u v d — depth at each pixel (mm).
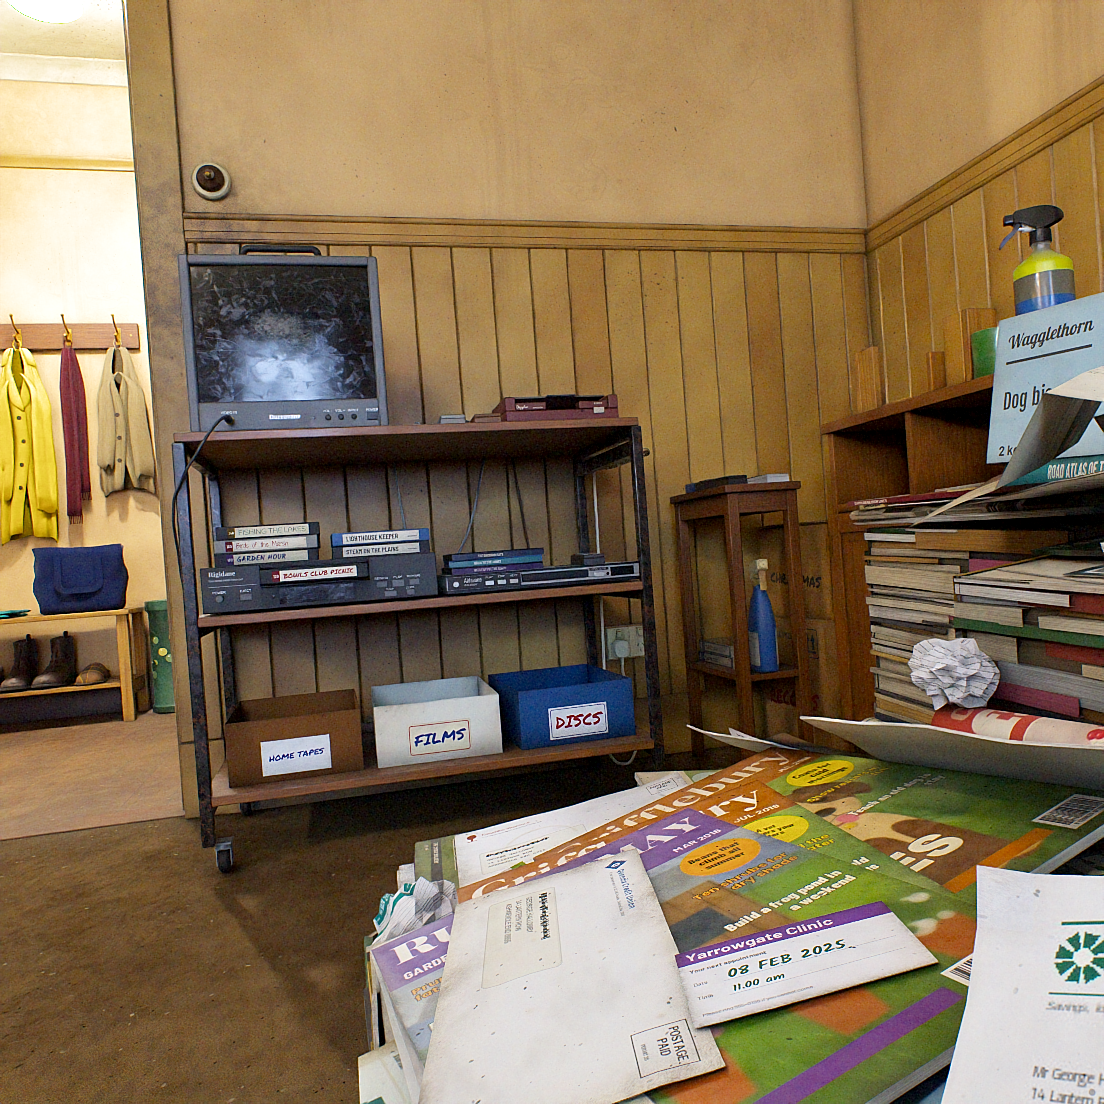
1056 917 225
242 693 1971
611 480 2192
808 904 377
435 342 2087
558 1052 318
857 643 1814
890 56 2248
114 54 3574
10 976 1203
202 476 1951
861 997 300
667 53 2254
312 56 2035
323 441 1625
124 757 2669
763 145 2319
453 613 2091
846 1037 281
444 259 2094
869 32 2323
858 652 1813
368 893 1413
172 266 1938
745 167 2305
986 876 240
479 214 2129
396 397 2063
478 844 769
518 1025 345
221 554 1588
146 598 3686
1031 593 581
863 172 2392
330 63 2045
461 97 2121
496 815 1789
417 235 2074
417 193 2092
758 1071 278
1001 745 418
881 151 2311
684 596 2145
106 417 3590
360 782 1582
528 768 2120
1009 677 607
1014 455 582
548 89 2175
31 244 3592
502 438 1763
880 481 1907
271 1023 1026
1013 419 988
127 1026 1044
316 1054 954
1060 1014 204
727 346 2274
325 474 2021
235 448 1633
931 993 291
